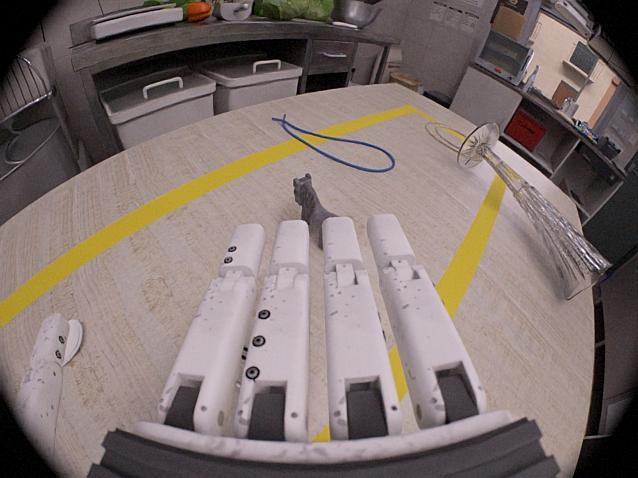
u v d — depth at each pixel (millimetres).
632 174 1084
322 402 183
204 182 323
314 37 832
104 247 230
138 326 190
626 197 1213
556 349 238
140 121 574
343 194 353
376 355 52
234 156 371
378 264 88
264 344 57
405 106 686
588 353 235
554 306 287
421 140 535
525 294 293
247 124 444
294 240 95
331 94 628
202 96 682
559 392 195
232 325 63
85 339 165
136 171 318
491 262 321
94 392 139
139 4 604
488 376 211
